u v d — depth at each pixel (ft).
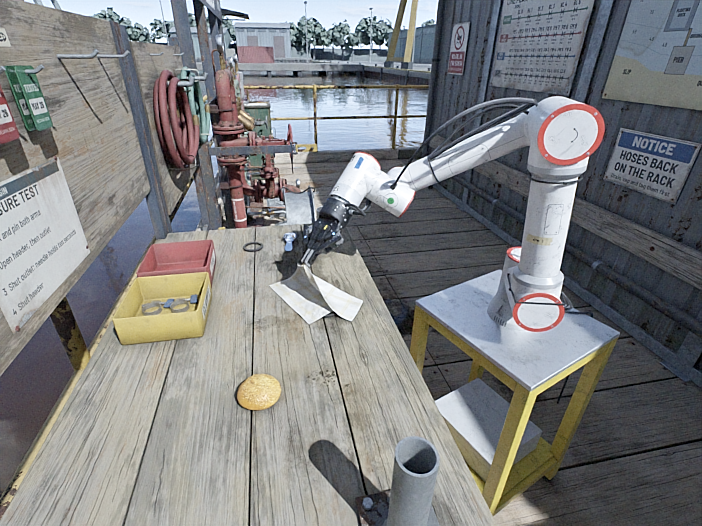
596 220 7.607
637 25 6.586
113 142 3.034
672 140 6.194
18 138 1.875
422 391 2.284
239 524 1.625
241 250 3.914
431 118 15.090
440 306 3.982
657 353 6.753
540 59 8.929
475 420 4.528
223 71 7.774
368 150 19.126
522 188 9.755
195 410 2.146
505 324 3.667
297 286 3.302
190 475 1.814
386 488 1.767
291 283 3.344
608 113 7.359
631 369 6.452
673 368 6.446
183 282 3.064
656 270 6.654
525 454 4.448
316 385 2.316
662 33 6.191
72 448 1.933
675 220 6.267
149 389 2.278
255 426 2.056
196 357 2.523
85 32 2.710
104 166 2.829
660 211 6.542
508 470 3.603
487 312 3.891
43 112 1.960
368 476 1.817
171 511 1.670
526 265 2.998
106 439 1.980
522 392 3.105
